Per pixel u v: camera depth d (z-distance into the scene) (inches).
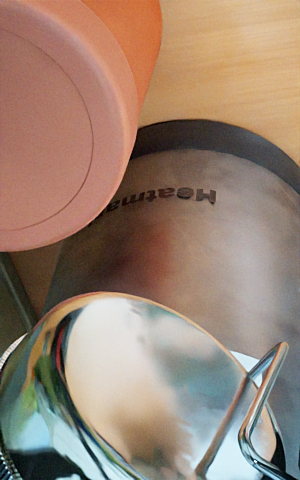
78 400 3.61
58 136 11.75
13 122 11.62
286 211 15.17
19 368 3.82
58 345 3.82
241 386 4.52
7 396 3.81
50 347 3.80
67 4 10.81
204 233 13.52
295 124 16.44
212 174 14.93
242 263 13.18
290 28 14.97
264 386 4.27
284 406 11.32
